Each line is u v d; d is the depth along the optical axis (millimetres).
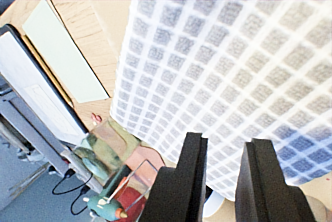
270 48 76
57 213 778
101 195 350
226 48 86
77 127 409
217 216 213
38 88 380
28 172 1008
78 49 243
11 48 328
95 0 180
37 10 232
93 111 338
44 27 247
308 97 79
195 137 54
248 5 72
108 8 178
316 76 73
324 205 194
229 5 72
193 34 83
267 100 88
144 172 388
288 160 101
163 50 92
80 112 372
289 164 102
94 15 193
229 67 89
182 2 72
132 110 136
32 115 627
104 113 321
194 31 82
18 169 971
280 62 77
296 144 94
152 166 341
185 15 77
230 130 105
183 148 50
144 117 141
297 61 73
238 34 80
